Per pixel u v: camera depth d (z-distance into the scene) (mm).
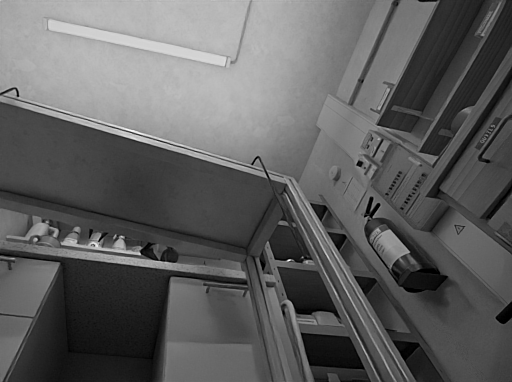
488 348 1027
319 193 2339
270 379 676
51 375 1057
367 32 2016
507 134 686
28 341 786
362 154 1713
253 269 935
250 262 959
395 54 1718
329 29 2072
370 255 1685
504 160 685
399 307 1397
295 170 2660
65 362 1235
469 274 1136
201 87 2254
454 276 1193
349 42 2120
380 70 1830
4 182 852
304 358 977
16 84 2191
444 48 1314
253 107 2349
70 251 1005
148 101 2296
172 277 1030
